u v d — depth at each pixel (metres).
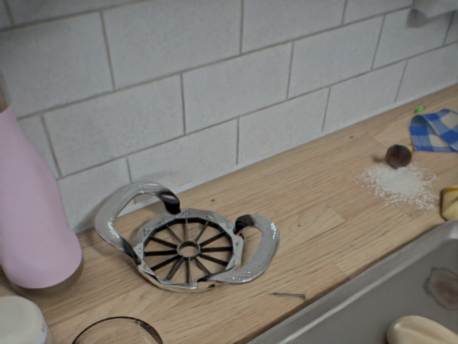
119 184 0.554
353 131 0.713
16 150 0.381
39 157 0.407
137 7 0.435
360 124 0.726
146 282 0.516
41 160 0.410
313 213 0.595
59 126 0.467
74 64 0.436
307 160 0.664
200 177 0.621
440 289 0.518
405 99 0.768
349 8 0.579
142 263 0.518
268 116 0.619
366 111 0.731
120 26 0.437
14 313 0.410
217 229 0.571
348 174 0.647
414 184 0.637
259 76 0.568
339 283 0.525
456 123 0.716
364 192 0.624
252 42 0.531
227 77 0.542
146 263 0.533
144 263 0.519
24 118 0.442
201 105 0.547
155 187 0.551
